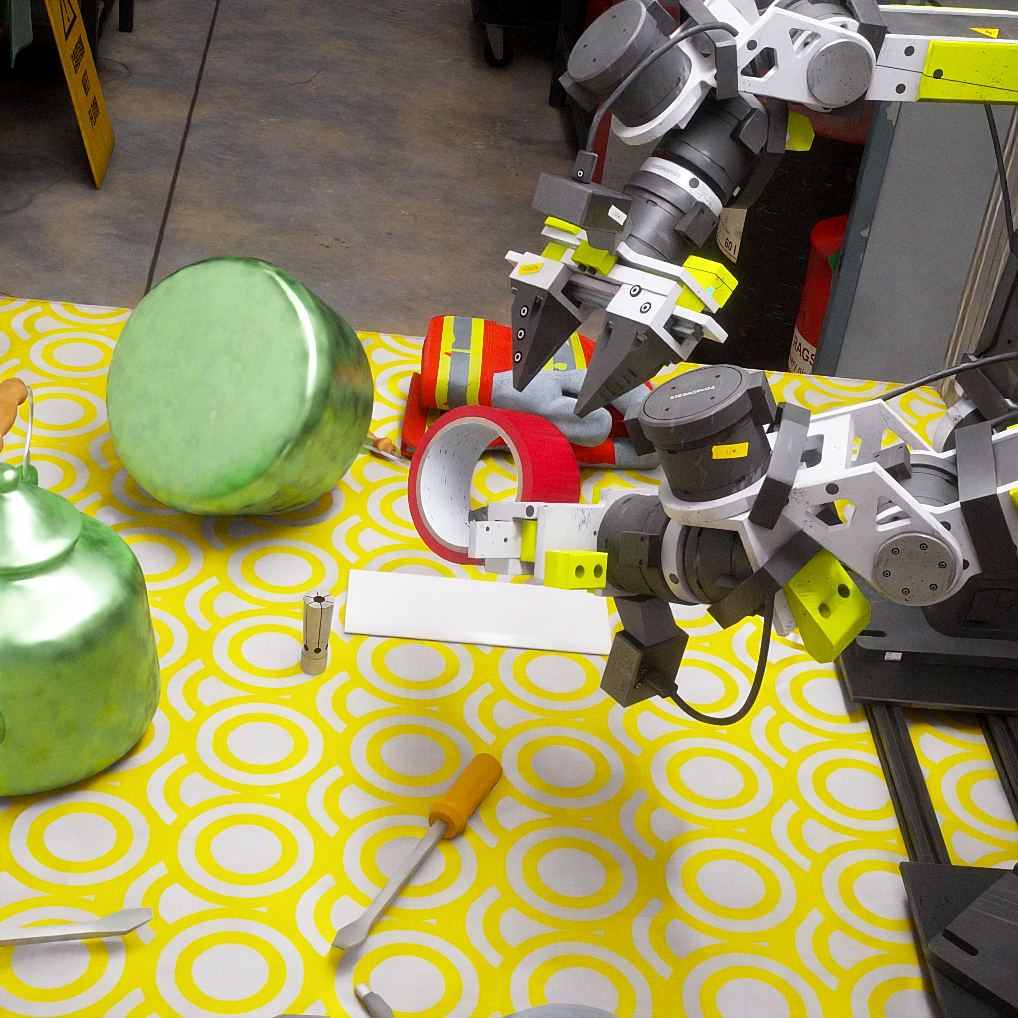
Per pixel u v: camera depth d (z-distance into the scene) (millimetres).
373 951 1116
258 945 1109
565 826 1230
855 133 3316
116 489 1503
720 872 1211
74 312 1747
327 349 1379
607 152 3800
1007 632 1408
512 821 1228
